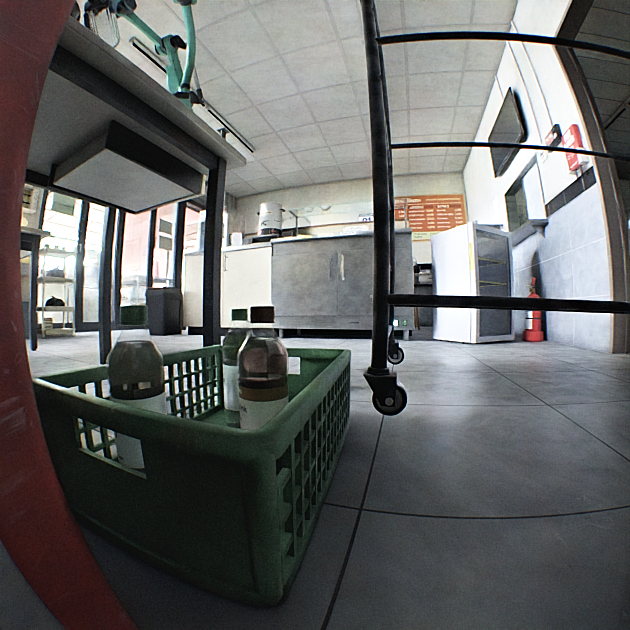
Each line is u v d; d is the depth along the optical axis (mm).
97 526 183
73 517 88
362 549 208
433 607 137
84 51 310
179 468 157
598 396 514
